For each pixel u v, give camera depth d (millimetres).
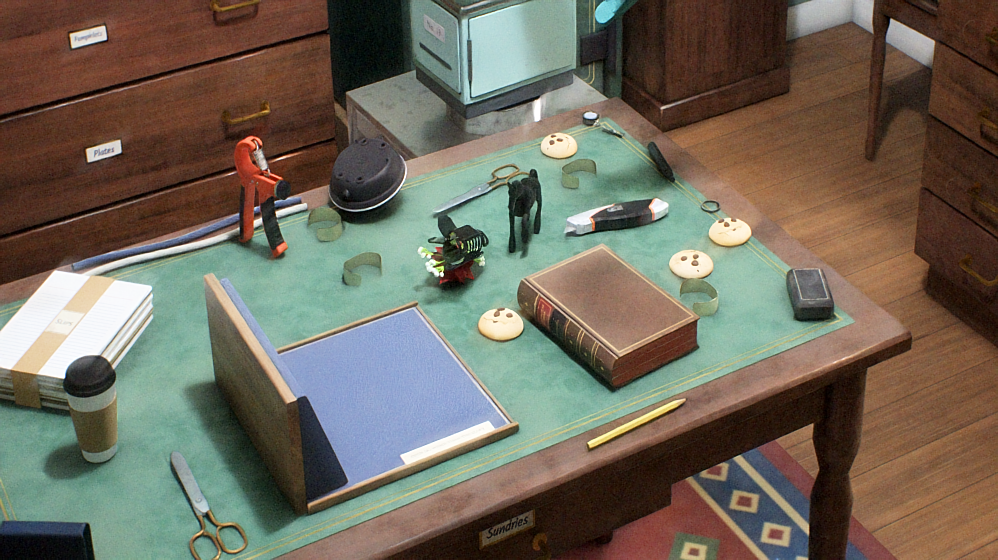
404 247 2480
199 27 3487
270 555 1926
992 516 3208
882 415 3476
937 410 3486
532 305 2293
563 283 2305
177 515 1988
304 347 2255
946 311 3789
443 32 2941
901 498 3257
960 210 3599
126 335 2260
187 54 3496
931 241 3711
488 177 2649
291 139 3702
